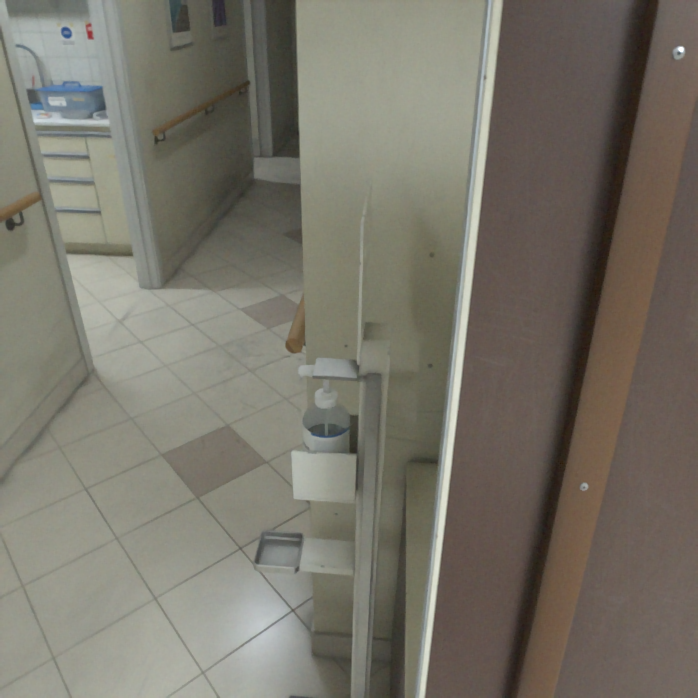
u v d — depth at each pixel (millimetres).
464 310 491
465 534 582
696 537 563
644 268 446
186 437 2424
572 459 516
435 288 1031
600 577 590
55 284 2497
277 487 2189
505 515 569
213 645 1651
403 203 957
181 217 3931
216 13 4345
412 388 1145
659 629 612
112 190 3787
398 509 1319
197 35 4018
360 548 981
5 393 2205
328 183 950
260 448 2375
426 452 1227
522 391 515
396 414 1181
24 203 2138
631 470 538
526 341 497
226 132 4831
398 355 1109
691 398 506
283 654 1633
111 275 3788
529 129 431
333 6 819
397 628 1235
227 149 4888
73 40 3882
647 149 412
